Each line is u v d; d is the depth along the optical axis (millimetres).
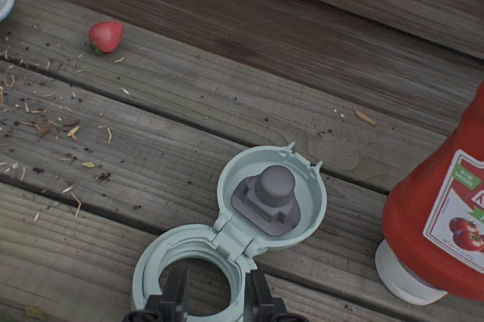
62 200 263
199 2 413
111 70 336
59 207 251
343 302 256
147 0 423
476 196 198
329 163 328
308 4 392
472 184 196
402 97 433
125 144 293
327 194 308
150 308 149
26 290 218
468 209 204
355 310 255
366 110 382
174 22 432
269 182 223
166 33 442
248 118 339
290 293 252
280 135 335
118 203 262
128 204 264
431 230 224
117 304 224
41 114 292
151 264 206
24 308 212
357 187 319
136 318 129
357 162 337
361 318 253
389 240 245
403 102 436
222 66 373
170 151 298
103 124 299
